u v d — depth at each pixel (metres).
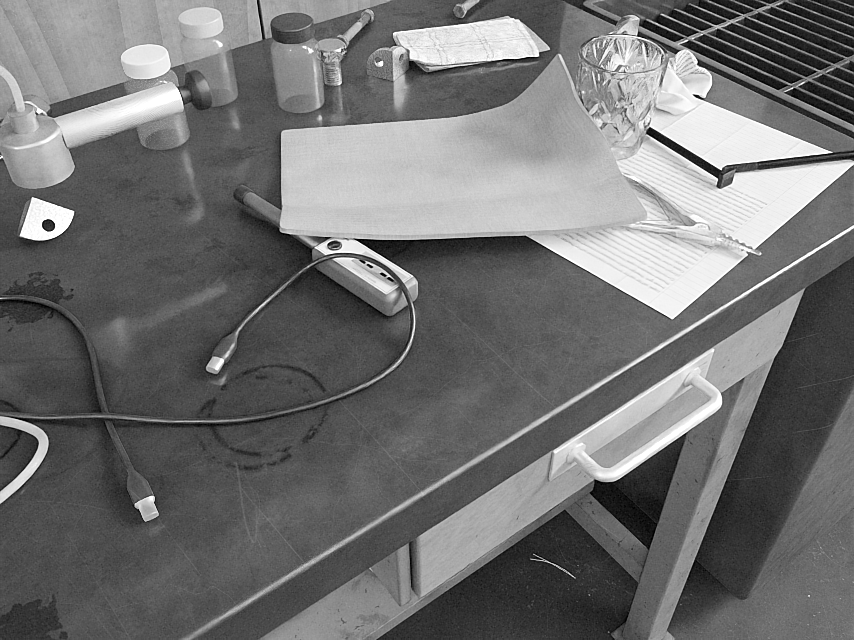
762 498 1.201
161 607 0.458
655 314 0.625
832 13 1.222
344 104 0.857
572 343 0.603
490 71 0.906
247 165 0.777
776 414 1.109
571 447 0.671
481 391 0.571
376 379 0.575
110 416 0.547
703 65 0.996
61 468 0.527
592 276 0.657
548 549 1.495
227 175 0.765
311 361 0.593
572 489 0.727
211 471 0.524
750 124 0.819
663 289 0.644
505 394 0.568
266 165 0.776
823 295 0.968
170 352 0.601
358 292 0.632
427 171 0.755
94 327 0.620
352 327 0.618
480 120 0.818
